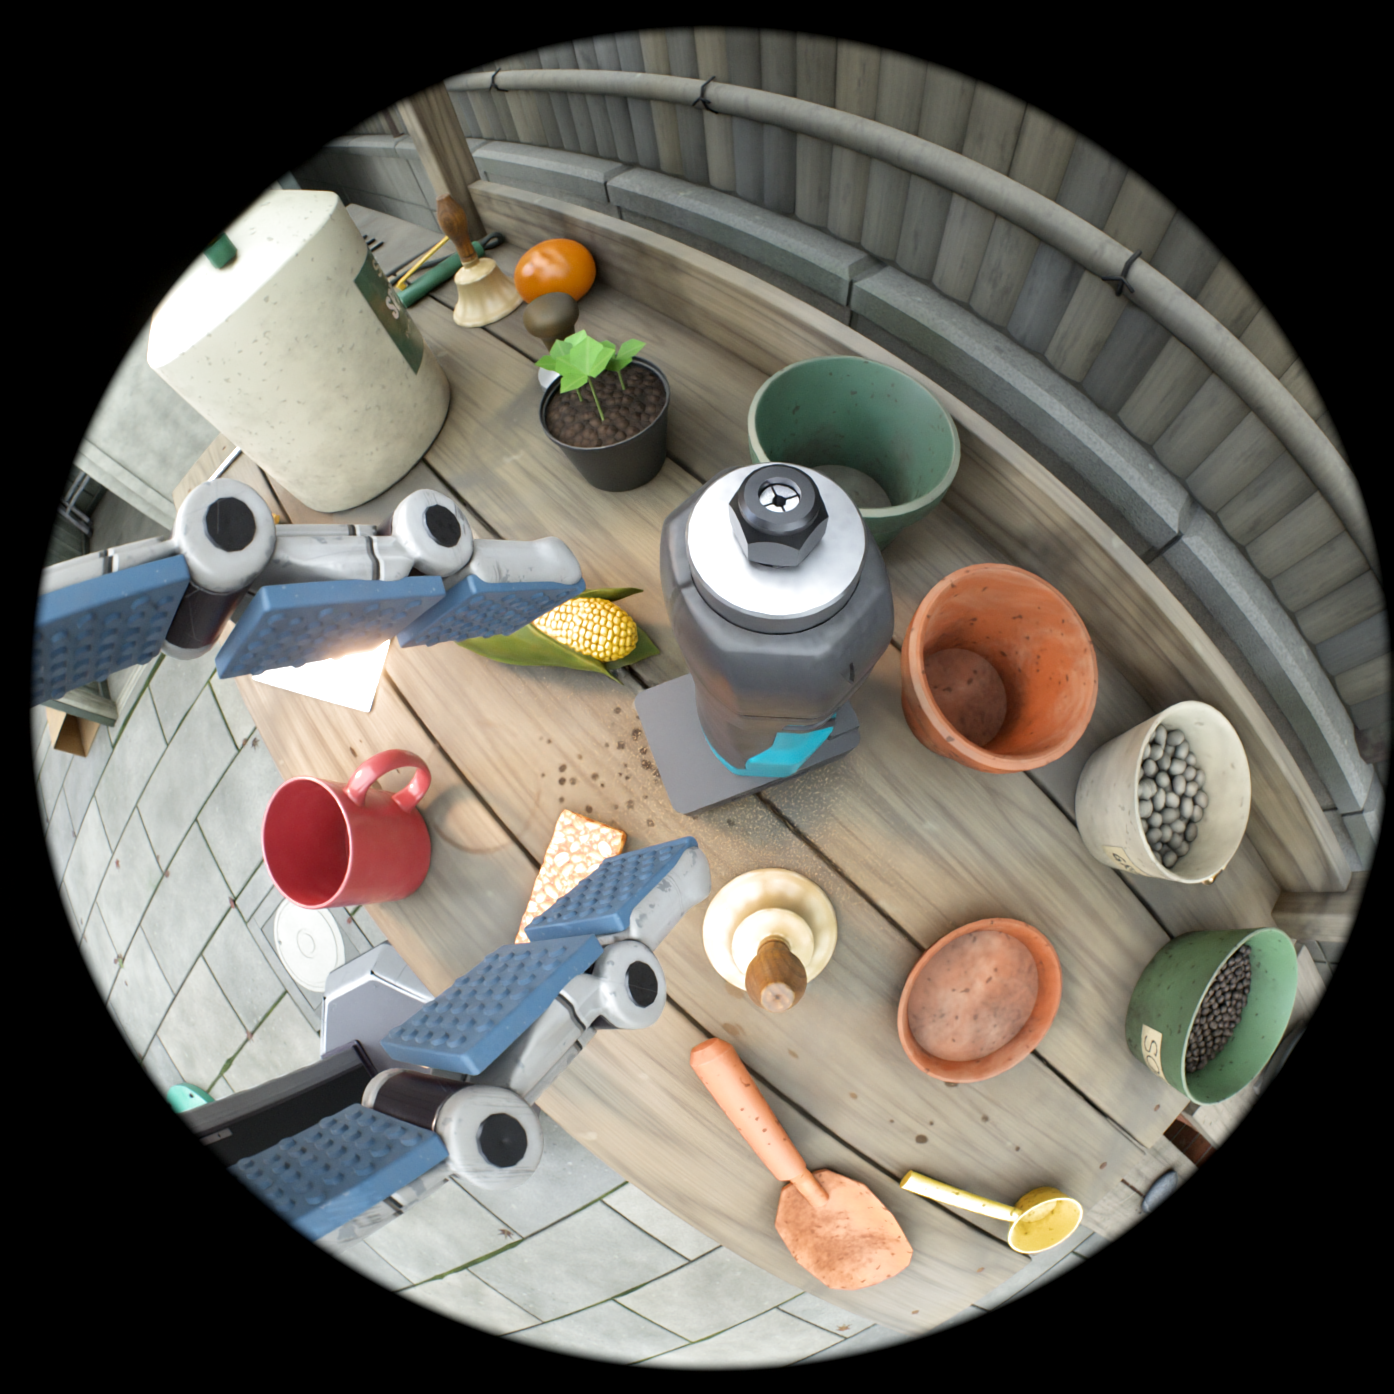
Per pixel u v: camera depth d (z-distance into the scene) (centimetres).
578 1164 105.0
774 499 12.8
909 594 40.7
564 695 40.6
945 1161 31.3
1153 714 37.5
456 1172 5.1
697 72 35.9
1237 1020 27.3
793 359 41.2
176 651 6.2
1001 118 23.9
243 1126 49.2
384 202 107.9
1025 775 37.4
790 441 39.1
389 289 33.8
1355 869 38.3
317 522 46.0
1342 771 35.2
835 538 14.0
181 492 50.1
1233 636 42.7
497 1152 5.6
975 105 24.4
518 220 47.7
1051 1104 31.6
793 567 13.9
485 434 46.3
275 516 44.9
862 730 38.8
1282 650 37.8
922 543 41.5
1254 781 30.5
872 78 27.3
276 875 29.4
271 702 42.2
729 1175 32.3
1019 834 36.6
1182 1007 25.7
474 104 55.4
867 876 36.8
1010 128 24.5
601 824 37.1
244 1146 46.2
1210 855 28.2
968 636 37.4
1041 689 33.9
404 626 9.5
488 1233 99.4
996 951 34.5
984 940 34.7
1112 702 38.0
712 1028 35.2
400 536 8.5
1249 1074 22.3
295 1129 58.8
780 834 37.8
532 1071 7.0
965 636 37.5
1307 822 26.4
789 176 45.2
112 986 117.2
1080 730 28.5
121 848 128.6
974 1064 32.2
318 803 34.7
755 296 37.5
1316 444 23.5
